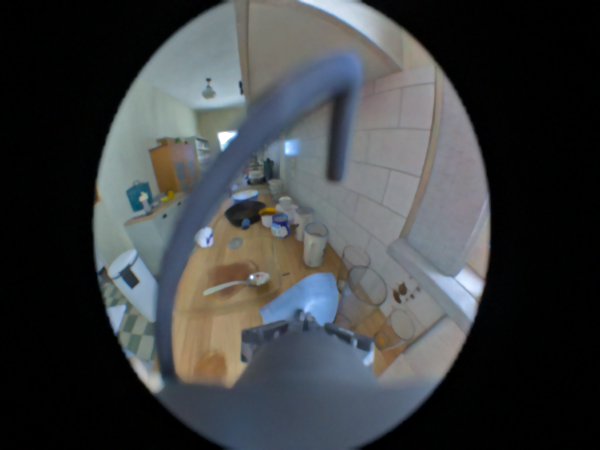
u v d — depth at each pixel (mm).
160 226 1065
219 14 416
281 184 967
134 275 547
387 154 203
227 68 1345
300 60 161
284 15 70
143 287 647
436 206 122
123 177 734
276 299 195
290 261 414
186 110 2141
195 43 645
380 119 196
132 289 530
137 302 574
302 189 714
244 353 76
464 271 100
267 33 98
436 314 119
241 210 758
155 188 1391
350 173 323
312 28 89
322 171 470
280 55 148
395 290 213
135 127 790
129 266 522
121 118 504
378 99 184
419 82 95
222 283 320
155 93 990
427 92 90
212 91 1557
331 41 108
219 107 2828
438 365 76
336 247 444
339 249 426
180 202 1526
